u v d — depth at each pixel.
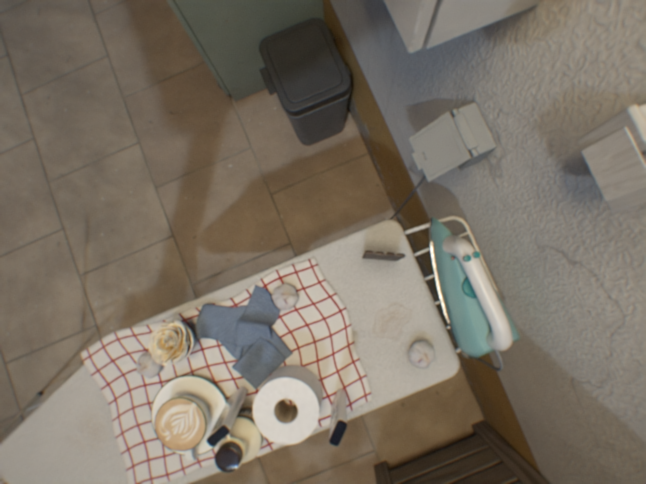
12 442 0.816
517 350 0.925
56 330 1.719
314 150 1.736
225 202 1.735
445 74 0.712
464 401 1.617
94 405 0.815
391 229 0.820
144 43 1.819
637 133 0.320
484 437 1.457
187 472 0.794
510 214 0.690
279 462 1.629
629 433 0.589
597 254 0.502
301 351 0.806
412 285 0.808
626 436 0.601
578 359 0.657
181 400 0.740
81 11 1.849
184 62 1.801
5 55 1.852
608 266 0.490
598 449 0.712
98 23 1.842
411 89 0.909
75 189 1.771
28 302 1.736
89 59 1.825
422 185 1.139
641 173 0.331
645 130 0.316
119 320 1.710
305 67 1.331
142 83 1.802
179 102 1.785
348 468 1.614
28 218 1.771
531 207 0.613
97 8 1.847
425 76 0.802
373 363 0.798
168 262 1.722
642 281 0.441
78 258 1.743
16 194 1.784
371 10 0.947
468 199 0.849
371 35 1.027
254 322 0.786
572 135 0.459
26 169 1.792
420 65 0.803
